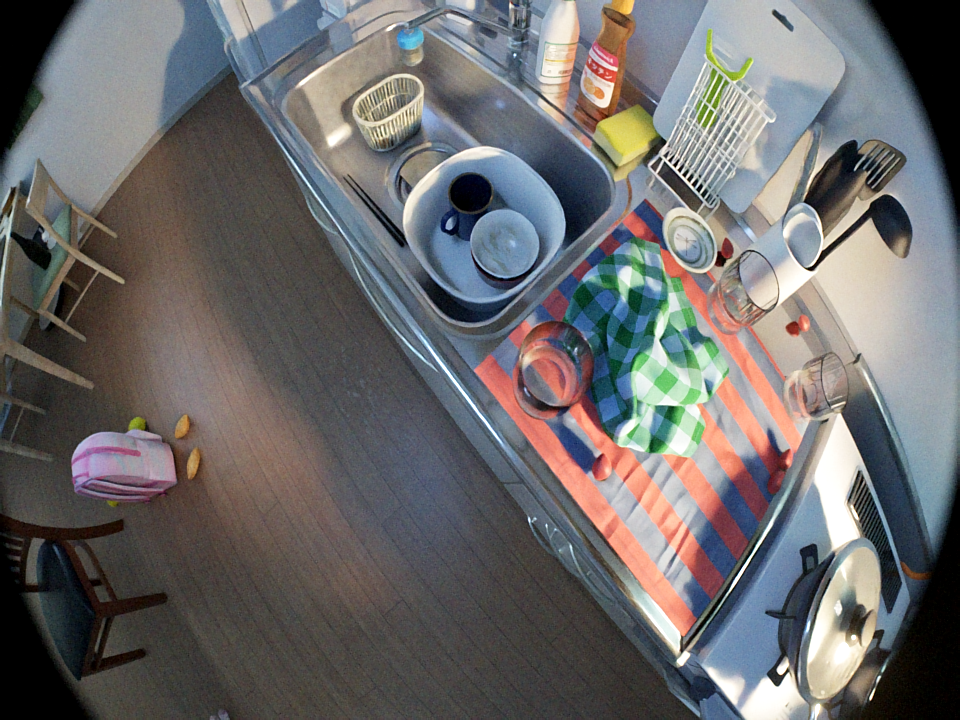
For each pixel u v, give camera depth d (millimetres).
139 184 1607
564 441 439
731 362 460
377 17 673
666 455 431
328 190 536
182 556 1100
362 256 501
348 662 1029
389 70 755
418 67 763
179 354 1317
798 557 378
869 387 397
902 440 359
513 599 1093
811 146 302
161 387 1279
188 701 917
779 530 410
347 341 1320
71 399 1259
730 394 449
